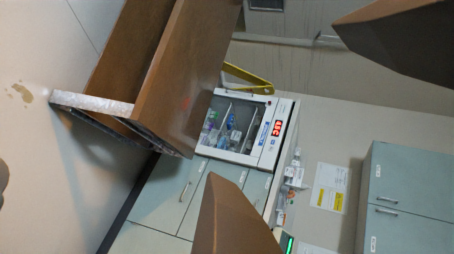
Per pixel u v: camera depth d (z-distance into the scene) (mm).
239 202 74
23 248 1264
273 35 2534
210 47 1599
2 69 1047
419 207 1840
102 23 1441
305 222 2211
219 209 63
